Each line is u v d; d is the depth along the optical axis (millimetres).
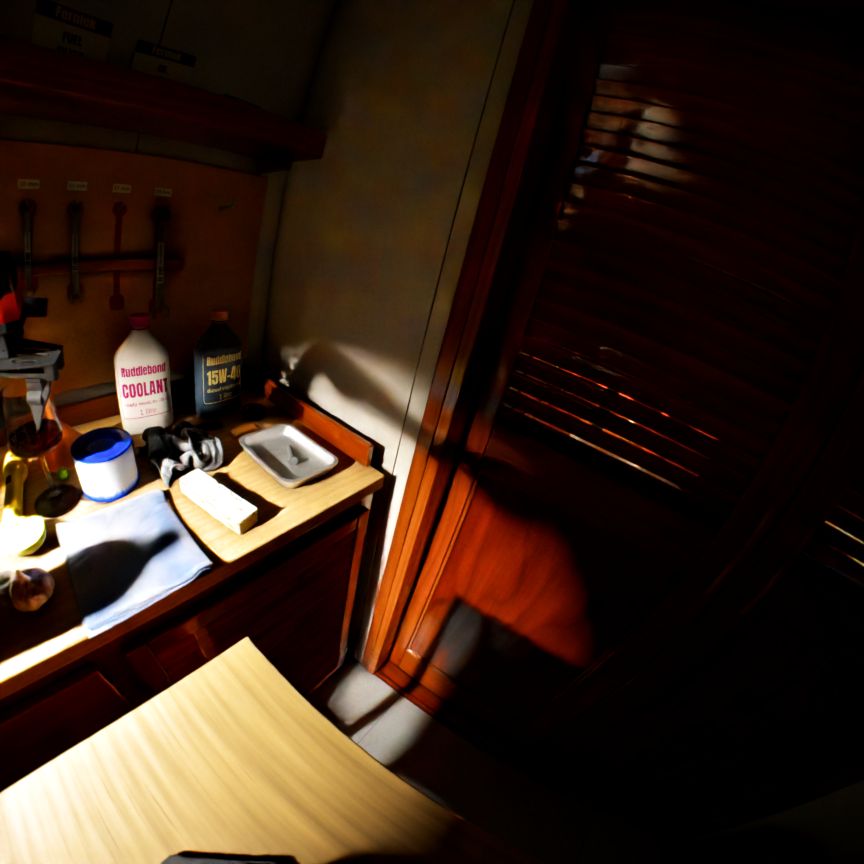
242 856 127
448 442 651
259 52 470
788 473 390
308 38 524
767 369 387
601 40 358
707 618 501
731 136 322
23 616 207
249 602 483
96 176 370
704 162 359
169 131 404
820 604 364
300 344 813
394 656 1091
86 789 117
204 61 403
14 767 144
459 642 900
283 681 285
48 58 158
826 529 358
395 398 688
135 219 473
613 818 631
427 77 471
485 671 876
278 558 525
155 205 493
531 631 752
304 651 728
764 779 414
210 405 687
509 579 751
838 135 223
